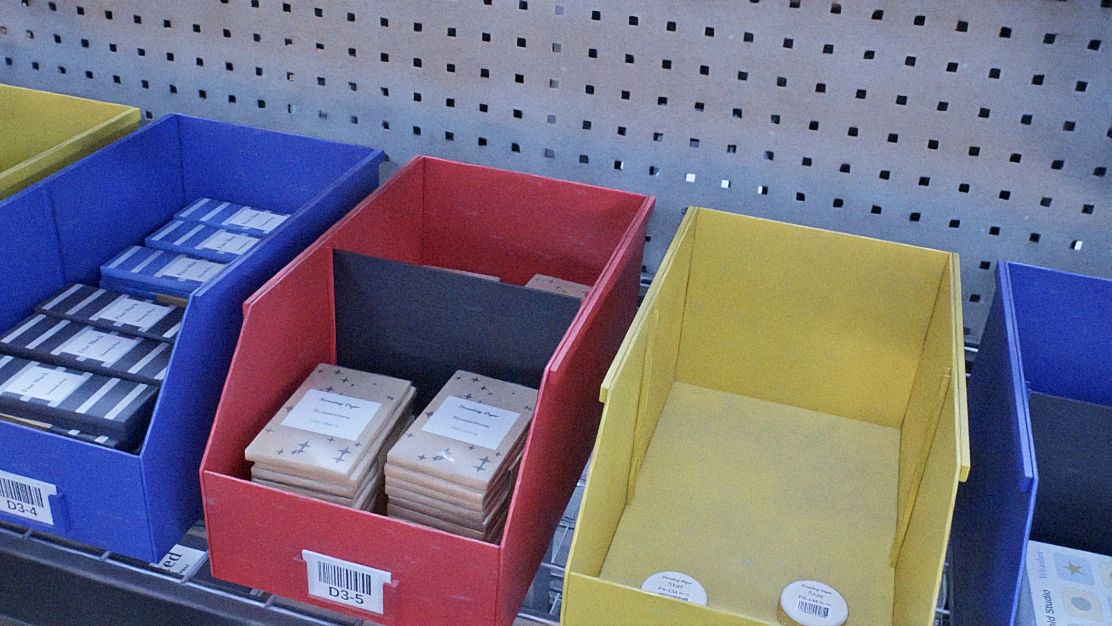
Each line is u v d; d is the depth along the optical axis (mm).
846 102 1068
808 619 737
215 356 791
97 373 802
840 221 1125
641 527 832
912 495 777
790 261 927
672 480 885
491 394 800
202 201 1053
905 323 923
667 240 1191
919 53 1028
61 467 753
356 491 732
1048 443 738
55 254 909
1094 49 1071
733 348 981
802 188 1121
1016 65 1008
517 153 1195
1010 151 1045
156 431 736
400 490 739
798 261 925
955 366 730
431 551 692
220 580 1439
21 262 878
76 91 1325
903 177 1086
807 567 806
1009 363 743
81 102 1062
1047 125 1024
